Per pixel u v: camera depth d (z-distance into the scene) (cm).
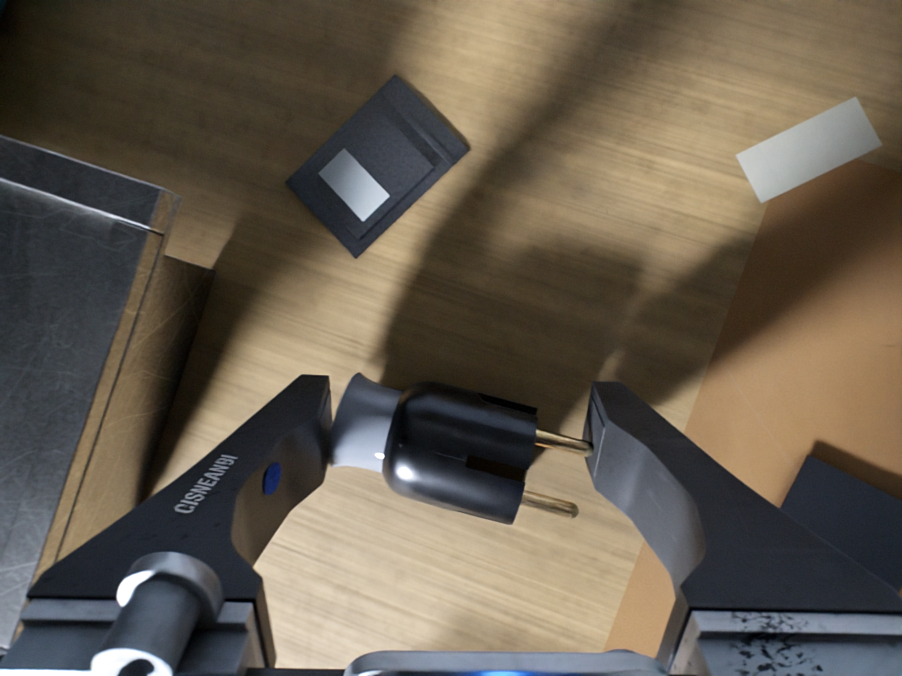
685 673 10.7
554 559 18.9
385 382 19.6
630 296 18.9
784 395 18.3
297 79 20.2
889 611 10.5
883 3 18.4
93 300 14.1
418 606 19.3
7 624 14.1
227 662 9.6
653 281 18.8
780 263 18.4
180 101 20.6
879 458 18.0
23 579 14.0
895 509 17.6
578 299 19.0
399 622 19.3
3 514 14.9
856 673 9.8
